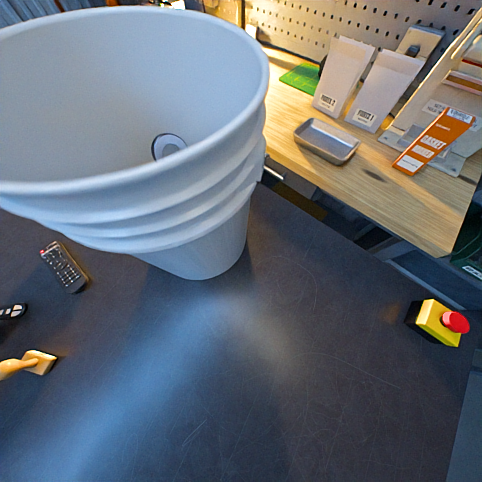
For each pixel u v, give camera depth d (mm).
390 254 574
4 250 461
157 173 104
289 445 316
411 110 543
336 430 326
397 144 562
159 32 226
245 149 156
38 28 190
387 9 560
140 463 303
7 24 1132
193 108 304
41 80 207
